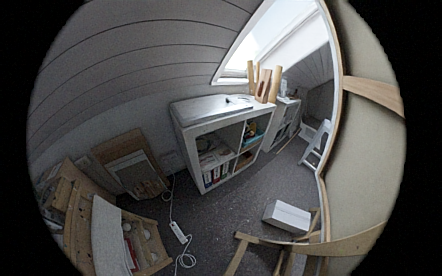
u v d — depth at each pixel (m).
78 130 0.265
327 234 0.096
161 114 0.640
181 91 0.629
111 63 0.183
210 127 0.448
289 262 0.245
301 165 1.102
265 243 0.423
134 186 0.667
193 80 0.592
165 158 0.832
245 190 0.911
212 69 0.547
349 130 0.120
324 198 0.198
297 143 1.495
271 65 0.842
